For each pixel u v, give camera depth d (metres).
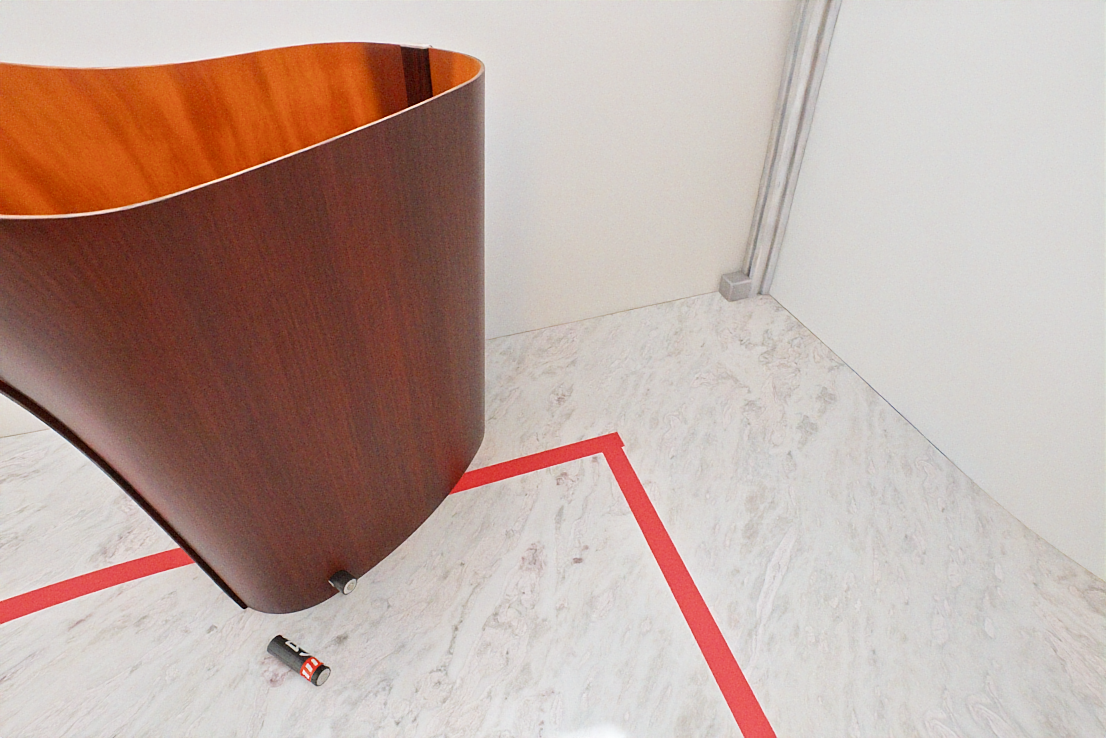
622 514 0.493
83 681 0.403
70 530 0.493
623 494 0.509
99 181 0.358
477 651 0.407
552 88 0.534
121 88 0.359
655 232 0.670
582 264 0.664
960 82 0.451
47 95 0.338
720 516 0.490
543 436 0.565
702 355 0.657
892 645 0.403
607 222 0.641
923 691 0.381
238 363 0.272
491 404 0.601
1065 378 0.424
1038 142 0.412
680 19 0.531
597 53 0.528
